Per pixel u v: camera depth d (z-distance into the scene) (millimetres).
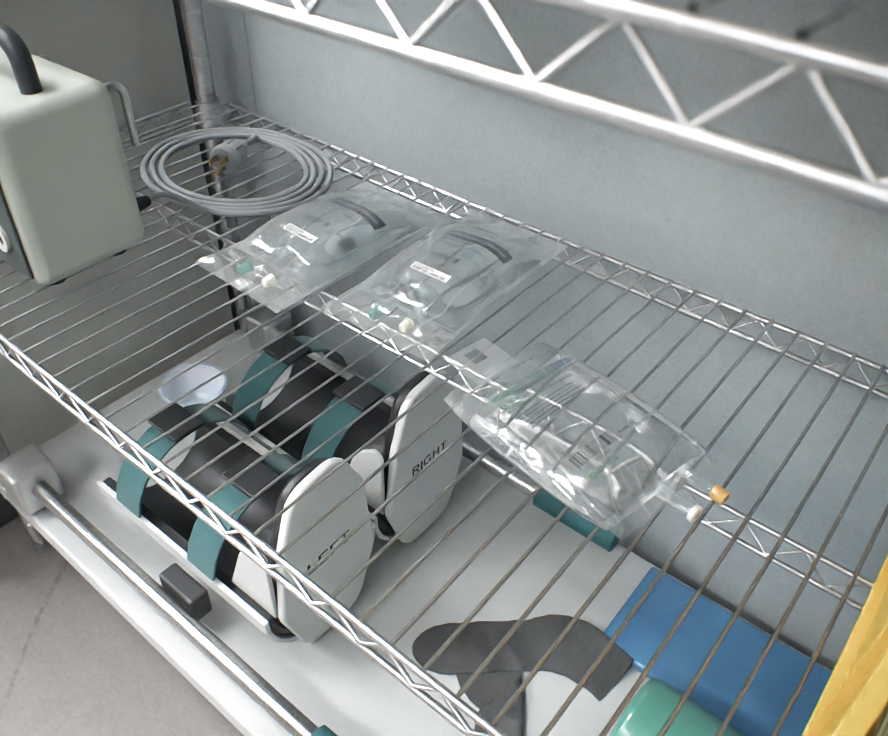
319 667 860
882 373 694
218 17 1044
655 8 171
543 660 445
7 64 690
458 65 213
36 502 1003
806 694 825
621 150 753
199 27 990
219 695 834
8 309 1040
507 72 206
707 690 829
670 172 732
